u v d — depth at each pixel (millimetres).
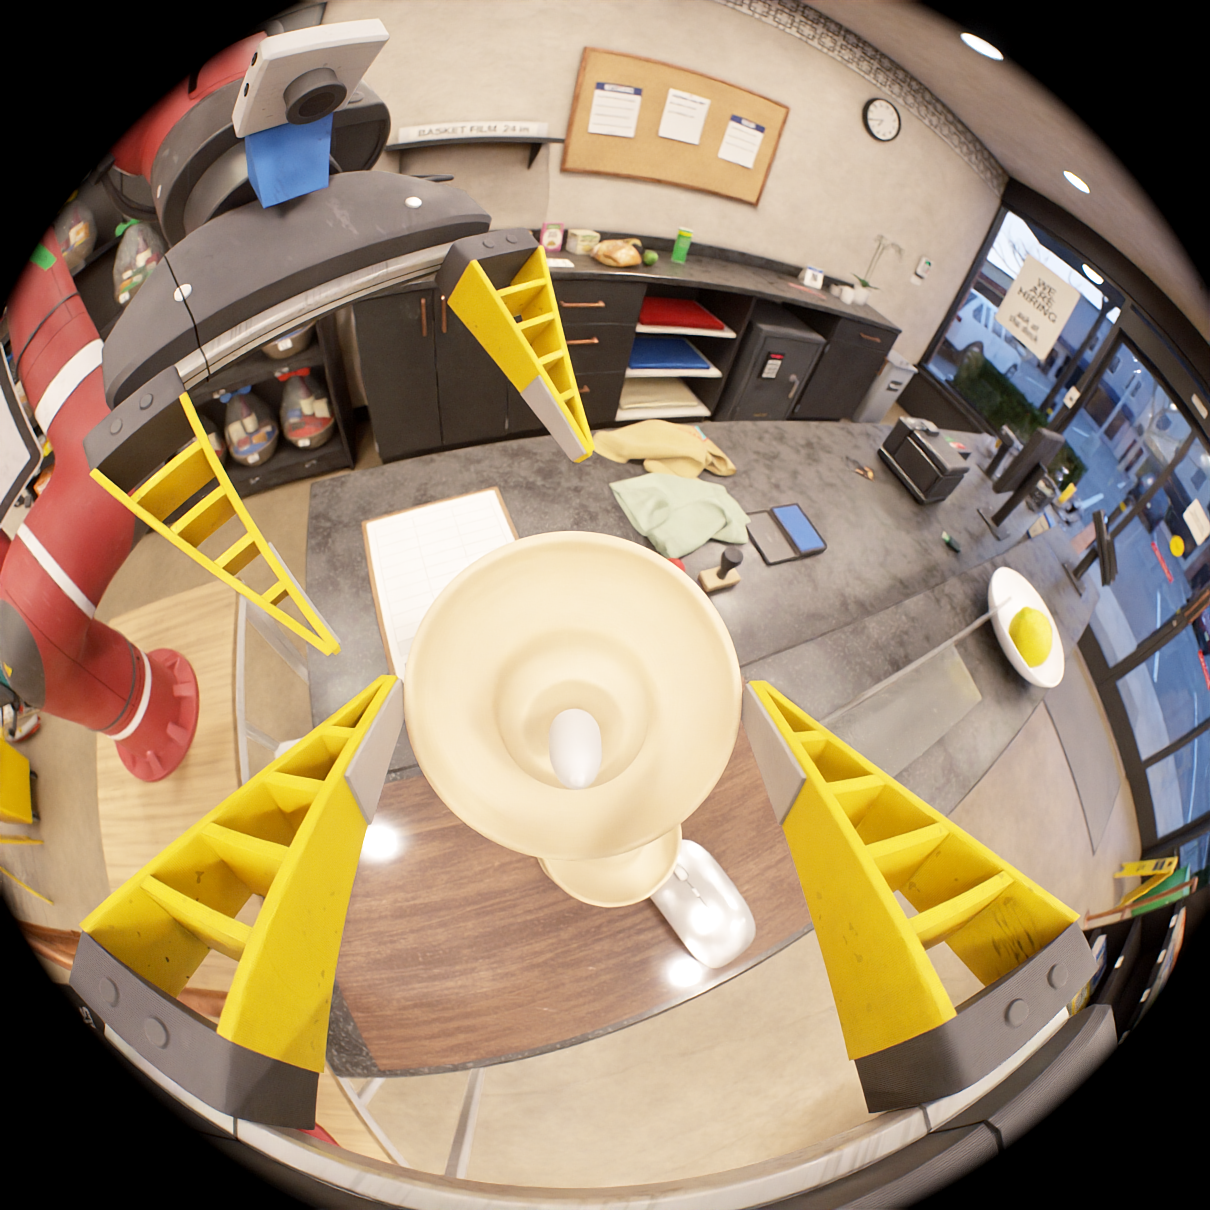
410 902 261
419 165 1079
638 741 84
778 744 81
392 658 532
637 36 712
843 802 67
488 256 123
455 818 304
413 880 271
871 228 1848
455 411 1765
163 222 53
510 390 1787
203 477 87
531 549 95
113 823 292
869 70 748
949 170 1334
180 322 62
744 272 1861
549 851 95
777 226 1803
